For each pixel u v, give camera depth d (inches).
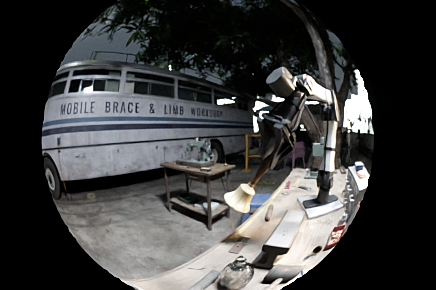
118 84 105.37
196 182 146.86
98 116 91.44
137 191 117.06
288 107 13.64
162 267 36.96
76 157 75.76
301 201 22.17
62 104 62.22
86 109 82.62
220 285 7.88
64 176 64.21
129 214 76.36
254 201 58.61
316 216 16.07
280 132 12.43
